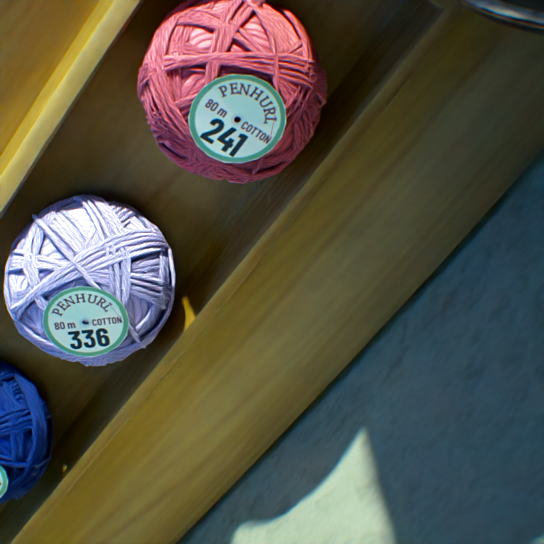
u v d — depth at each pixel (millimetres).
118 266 248
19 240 265
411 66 234
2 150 272
